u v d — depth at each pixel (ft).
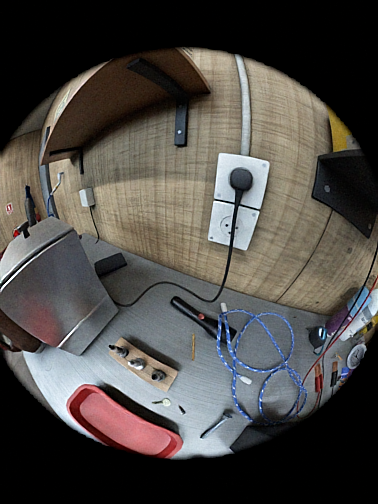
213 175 0.672
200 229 0.941
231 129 0.438
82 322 0.507
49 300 0.310
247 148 0.442
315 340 0.442
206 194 0.767
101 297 0.640
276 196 0.557
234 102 0.292
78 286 0.473
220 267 1.053
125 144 0.743
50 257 0.312
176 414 0.266
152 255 1.391
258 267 0.875
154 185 0.891
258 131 0.374
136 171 0.875
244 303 0.972
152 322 0.823
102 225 1.585
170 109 0.453
